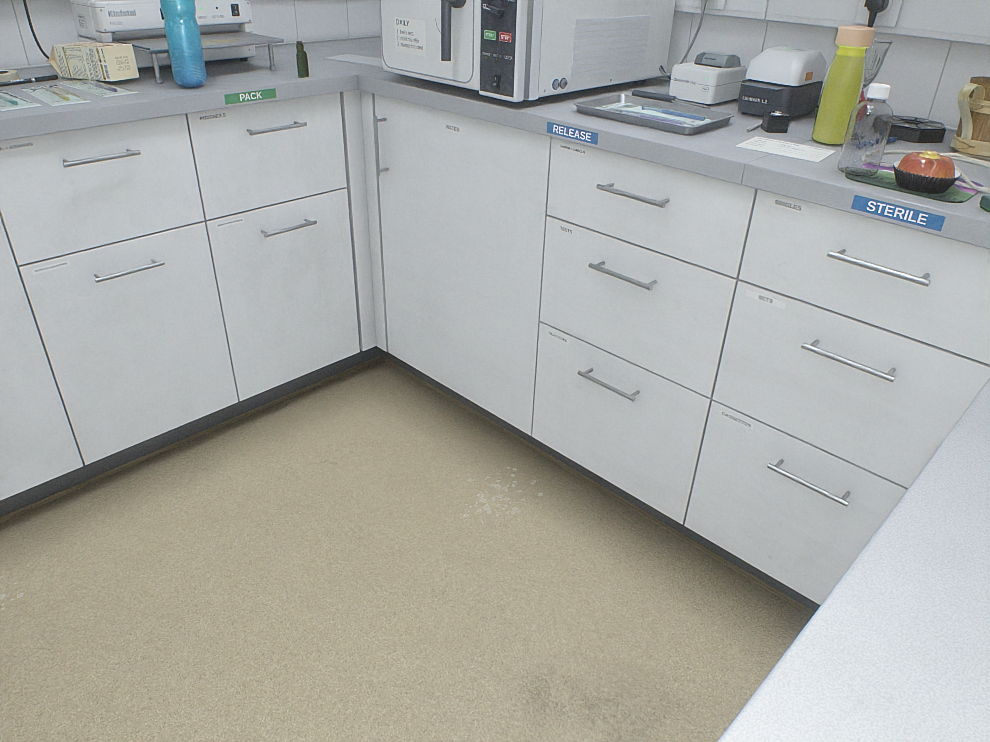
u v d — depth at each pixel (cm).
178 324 175.9
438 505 179.1
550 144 149.3
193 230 169.5
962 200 104.1
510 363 183.3
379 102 183.3
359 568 160.5
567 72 156.1
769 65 146.8
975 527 46.3
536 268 164.7
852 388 121.5
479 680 137.1
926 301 108.3
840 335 119.7
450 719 130.0
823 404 126.3
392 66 171.6
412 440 201.7
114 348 166.6
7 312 147.3
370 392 222.1
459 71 156.8
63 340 157.6
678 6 174.9
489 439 203.1
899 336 113.0
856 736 33.7
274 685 134.8
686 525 160.0
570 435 176.8
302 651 141.5
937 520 46.8
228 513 174.3
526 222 161.8
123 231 158.0
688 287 137.6
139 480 183.7
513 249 167.8
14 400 154.9
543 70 150.6
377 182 196.5
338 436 202.3
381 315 218.3
